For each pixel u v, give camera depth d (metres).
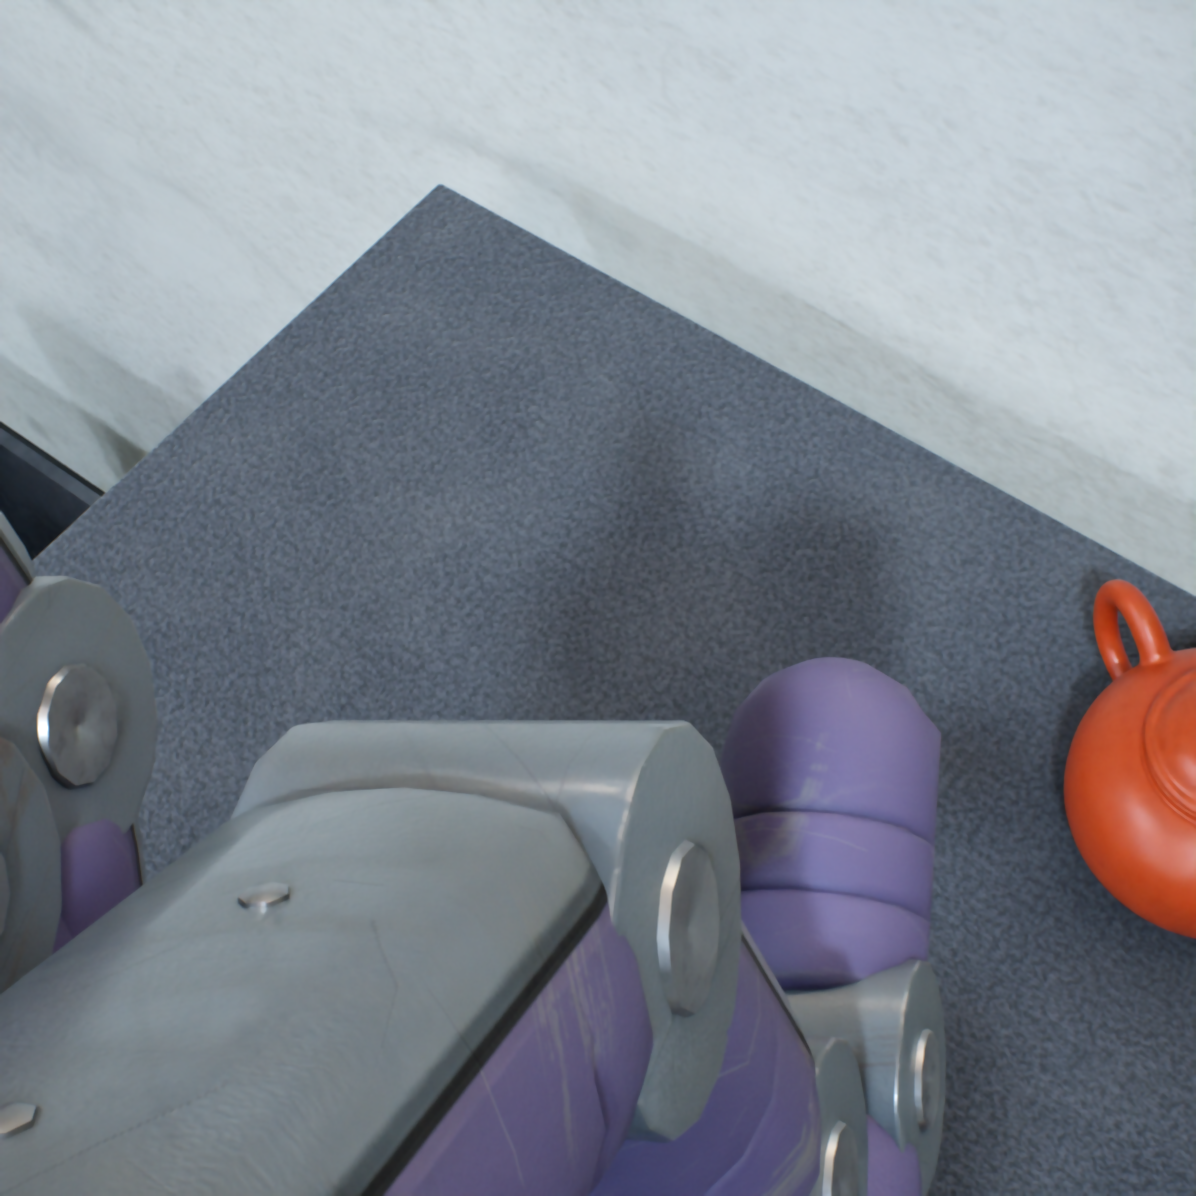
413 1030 0.075
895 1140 0.152
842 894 0.160
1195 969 0.538
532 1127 0.079
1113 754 0.516
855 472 0.633
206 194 0.979
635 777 0.095
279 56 0.833
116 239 1.097
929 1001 0.163
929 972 0.163
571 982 0.086
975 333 0.666
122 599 0.626
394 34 0.764
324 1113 0.069
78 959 0.080
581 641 0.606
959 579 0.609
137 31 0.900
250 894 0.082
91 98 0.984
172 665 0.612
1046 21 0.546
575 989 0.086
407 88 0.786
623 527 0.628
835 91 0.623
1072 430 0.670
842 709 0.166
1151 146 0.554
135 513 0.643
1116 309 0.612
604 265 0.787
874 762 0.164
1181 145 0.547
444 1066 0.075
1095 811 0.515
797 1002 0.157
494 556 0.625
